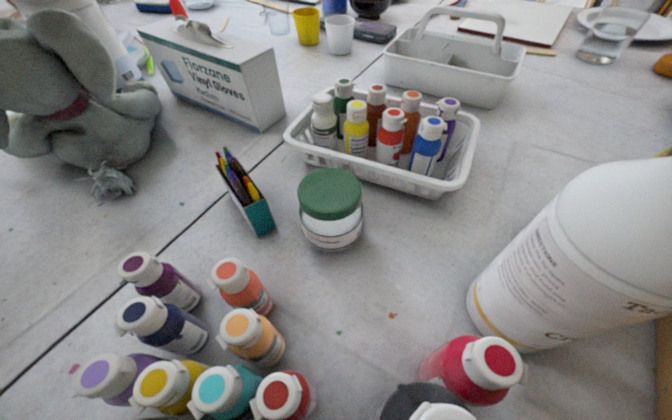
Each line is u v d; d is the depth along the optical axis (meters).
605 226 0.143
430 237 0.357
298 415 0.191
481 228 0.366
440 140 0.362
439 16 0.833
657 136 0.476
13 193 0.413
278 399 0.173
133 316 0.205
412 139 0.425
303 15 0.707
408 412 0.140
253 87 0.432
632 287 0.145
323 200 0.287
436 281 0.321
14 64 0.299
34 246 0.356
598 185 0.154
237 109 0.478
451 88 0.528
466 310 0.301
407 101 0.377
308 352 0.277
